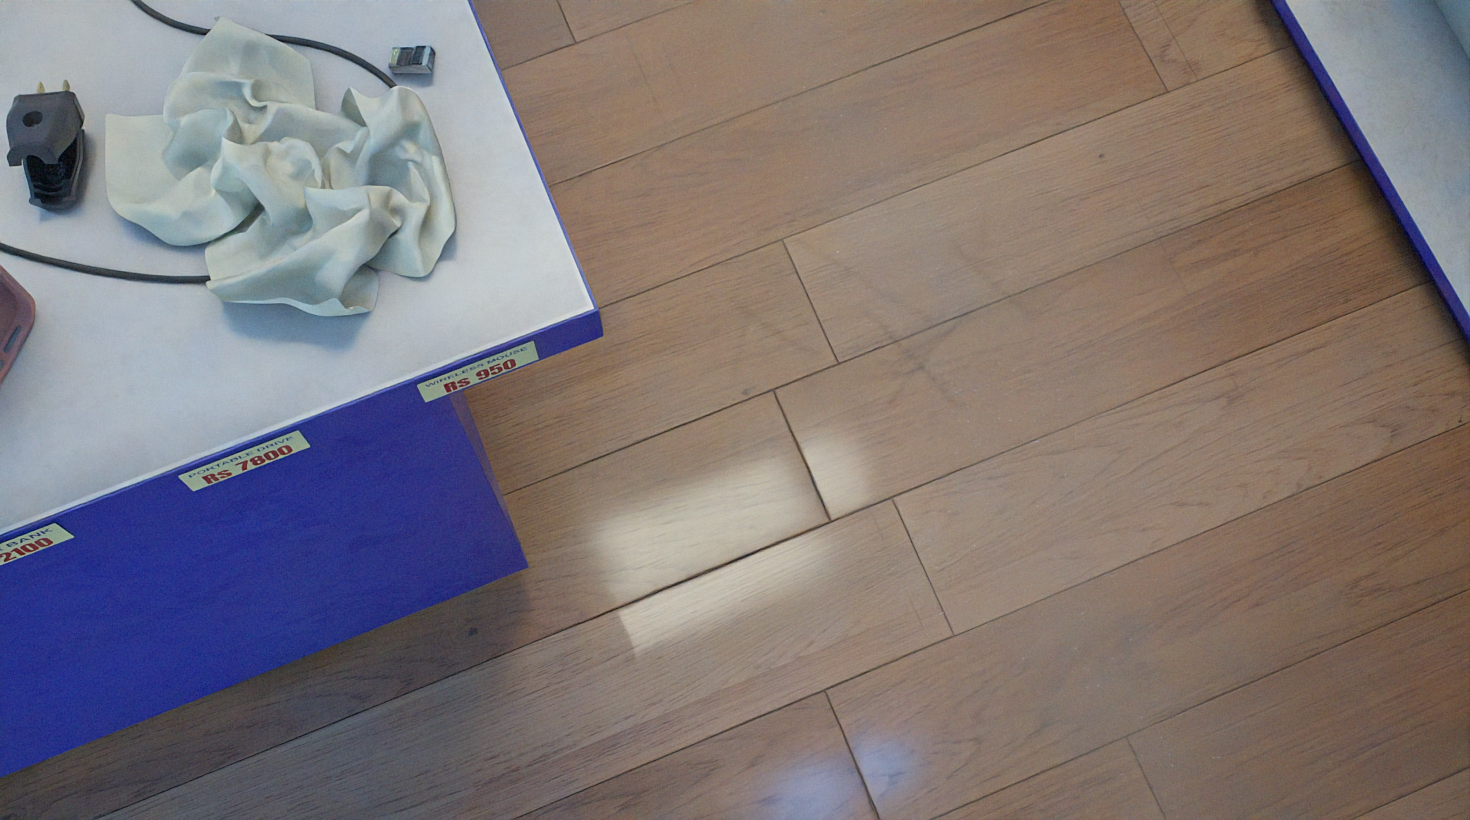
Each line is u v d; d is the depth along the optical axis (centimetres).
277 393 84.8
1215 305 172.1
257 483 114.1
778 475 166.7
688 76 180.4
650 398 169.2
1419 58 170.8
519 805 156.9
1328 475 166.5
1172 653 161.1
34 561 111.1
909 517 165.3
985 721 159.2
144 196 86.5
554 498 166.0
